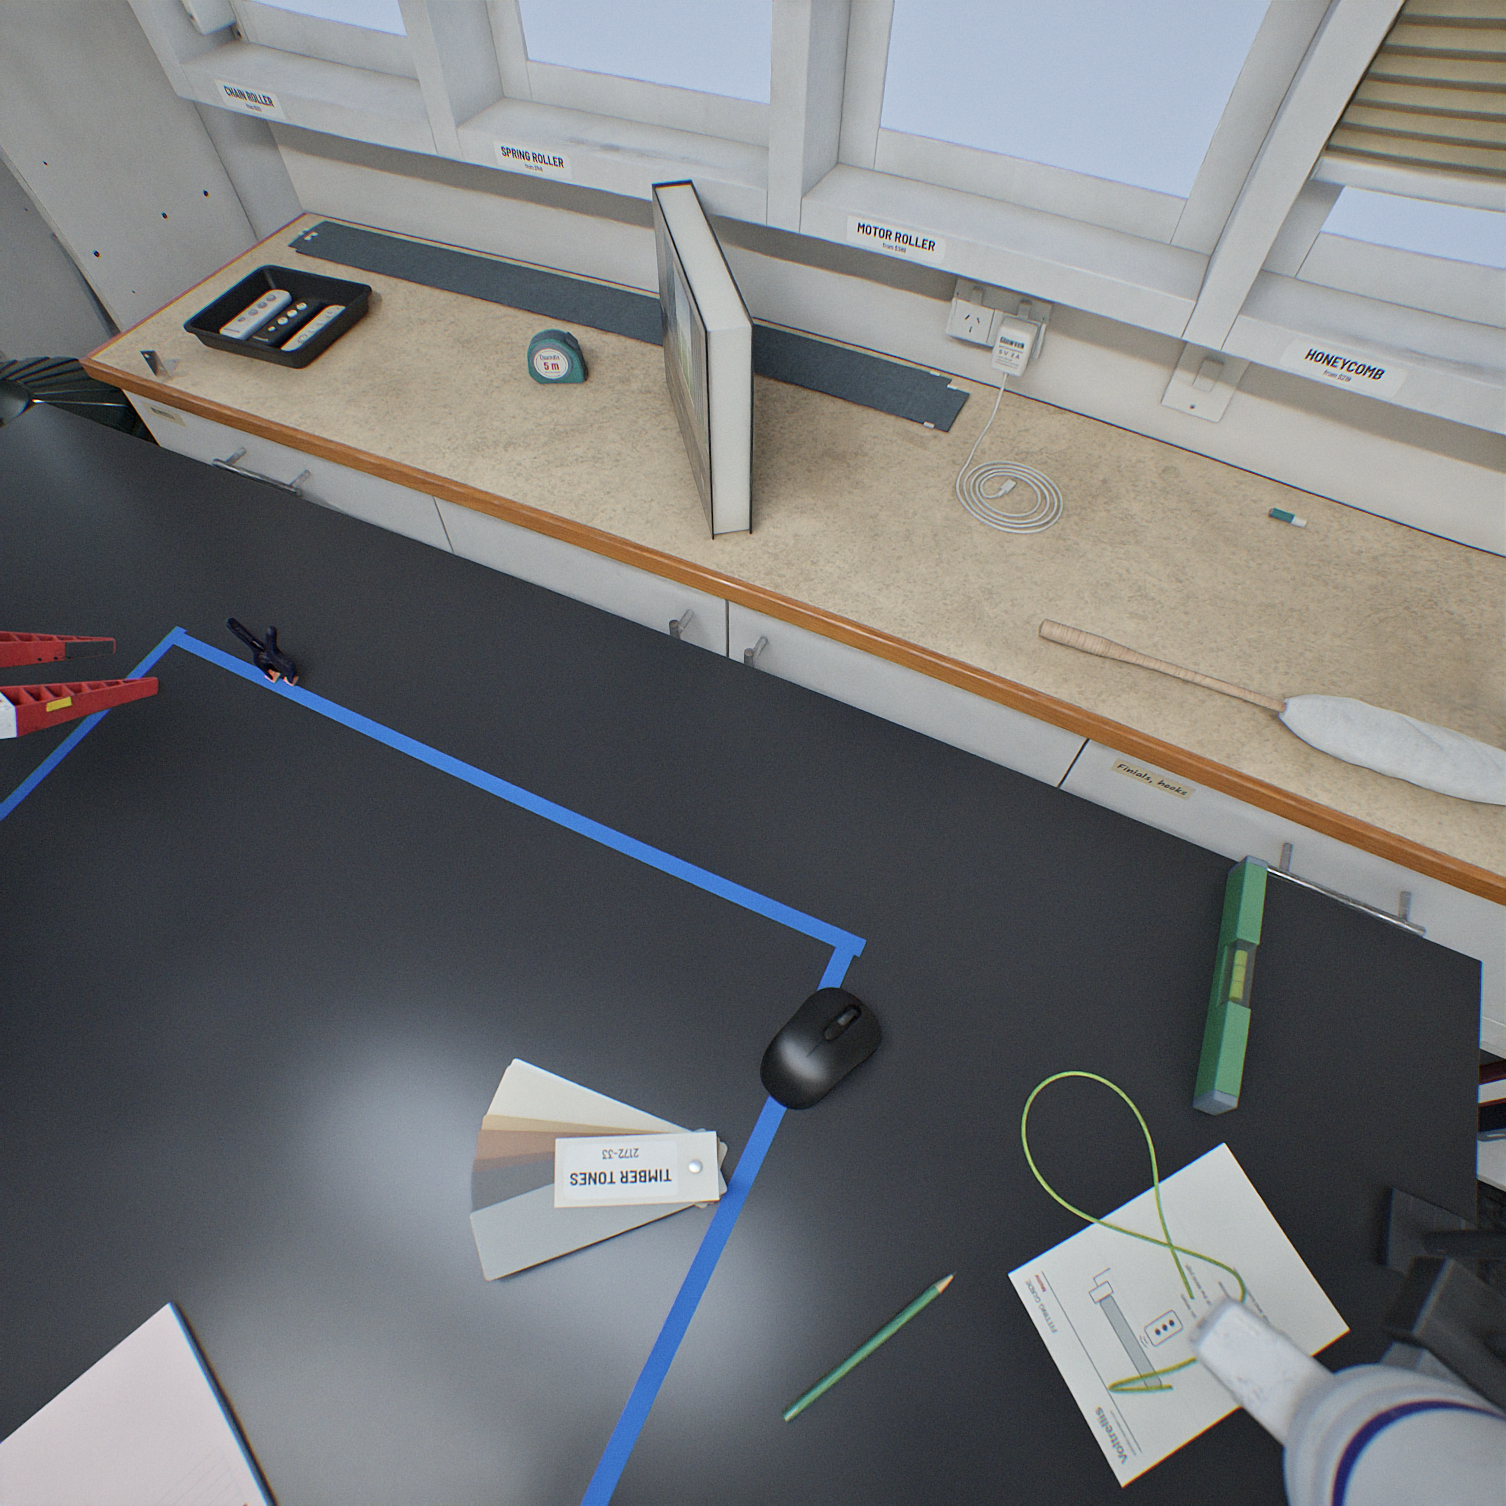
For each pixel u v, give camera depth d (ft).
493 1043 2.294
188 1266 1.988
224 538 3.285
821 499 3.177
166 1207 2.055
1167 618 2.900
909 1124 2.192
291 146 4.113
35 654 2.300
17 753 2.761
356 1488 1.771
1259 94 2.338
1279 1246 2.019
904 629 2.858
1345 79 2.017
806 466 3.273
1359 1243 2.022
